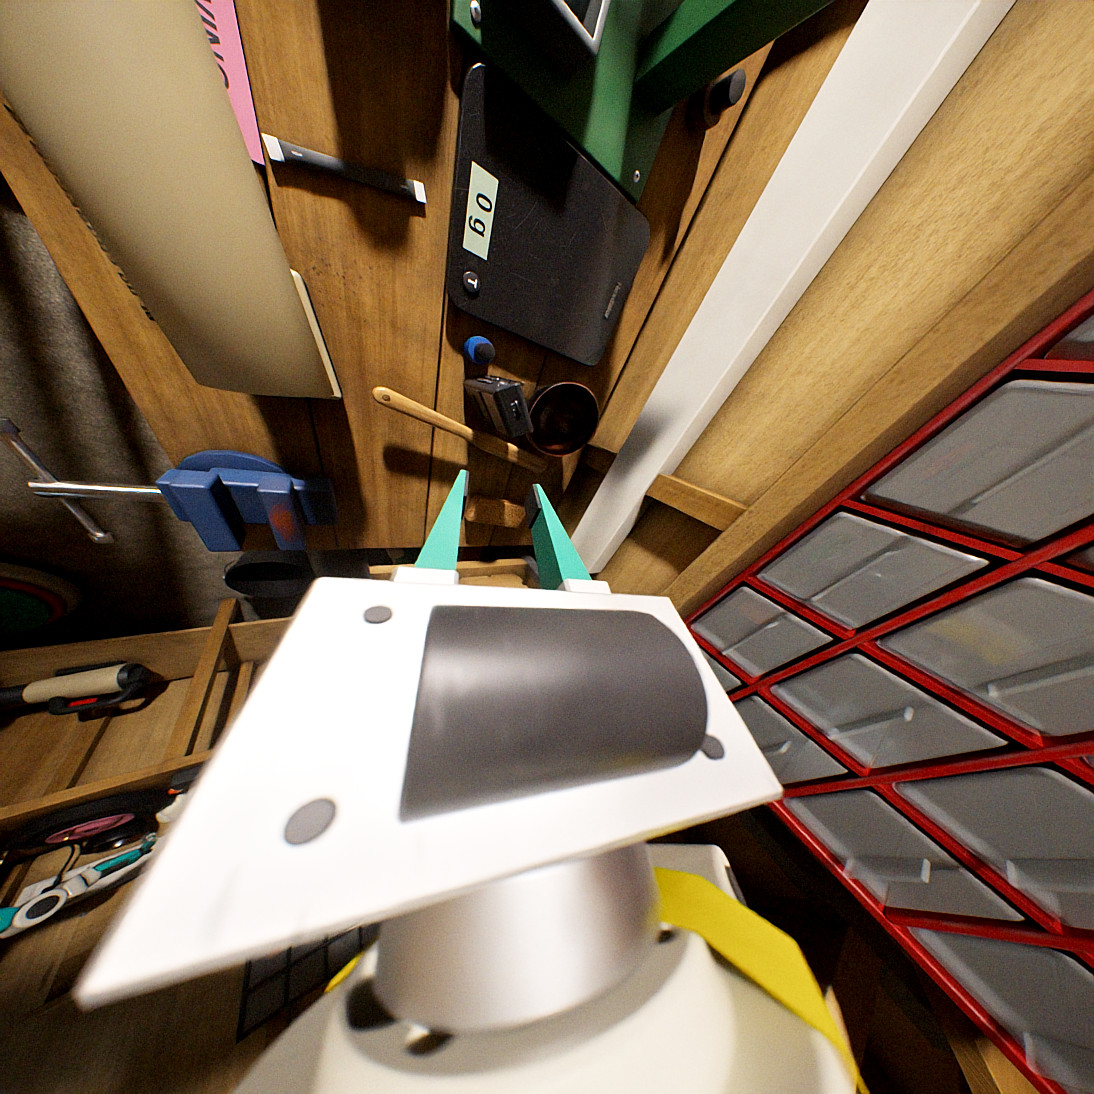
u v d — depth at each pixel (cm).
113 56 8.5
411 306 30.7
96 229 10.9
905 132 23.0
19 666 99.9
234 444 33.3
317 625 5.8
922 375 11.2
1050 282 9.0
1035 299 9.3
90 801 75.9
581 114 25.3
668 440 40.7
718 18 19.8
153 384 27.5
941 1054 29.2
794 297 30.2
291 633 5.6
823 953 27.1
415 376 35.5
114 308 23.7
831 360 29.8
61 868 86.5
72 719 115.1
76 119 8.9
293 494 31.9
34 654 98.9
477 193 25.8
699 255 38.7
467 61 22.0
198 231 11.0
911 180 24.6
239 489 31.2
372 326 30.6
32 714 113.3
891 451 14.2
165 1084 66.6
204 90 9.7
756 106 32.2
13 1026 67.5
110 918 73.7
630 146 27.8
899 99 22.1
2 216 54.5
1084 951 11.7
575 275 33.2
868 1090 31.7
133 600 117.4
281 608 151.4
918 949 15.6
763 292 30.1
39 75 8.4
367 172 23.4
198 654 127.9
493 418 36.2
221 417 31.1
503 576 71.3
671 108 27.1
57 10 7.8
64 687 101.8
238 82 19.2
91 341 68.5
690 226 39.2
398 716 5.1
